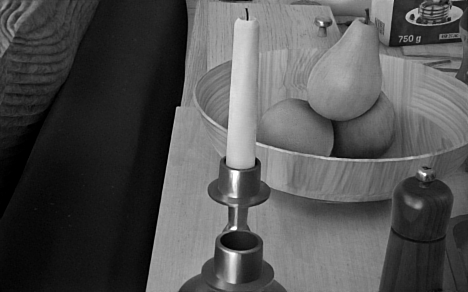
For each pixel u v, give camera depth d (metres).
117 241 1.014
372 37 0.932
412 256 0.723
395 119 1.067
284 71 1.091
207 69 1.341
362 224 0.924
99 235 0.998
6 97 1.219
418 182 0.725
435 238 0.718
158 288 0.815
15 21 1.211
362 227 0.919
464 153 0.906
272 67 1.085
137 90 1.343
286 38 1.292
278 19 1.363
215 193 0.750
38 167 1.124
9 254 0.954
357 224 0.924
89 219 1.018
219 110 1.025
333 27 1.341
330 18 1.297
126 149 1.181
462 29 1.204
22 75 1.212
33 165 1.136
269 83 1.084
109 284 0.945
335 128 0.997
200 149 1.056
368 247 0.887
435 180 0.729
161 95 1.409
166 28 1.633
